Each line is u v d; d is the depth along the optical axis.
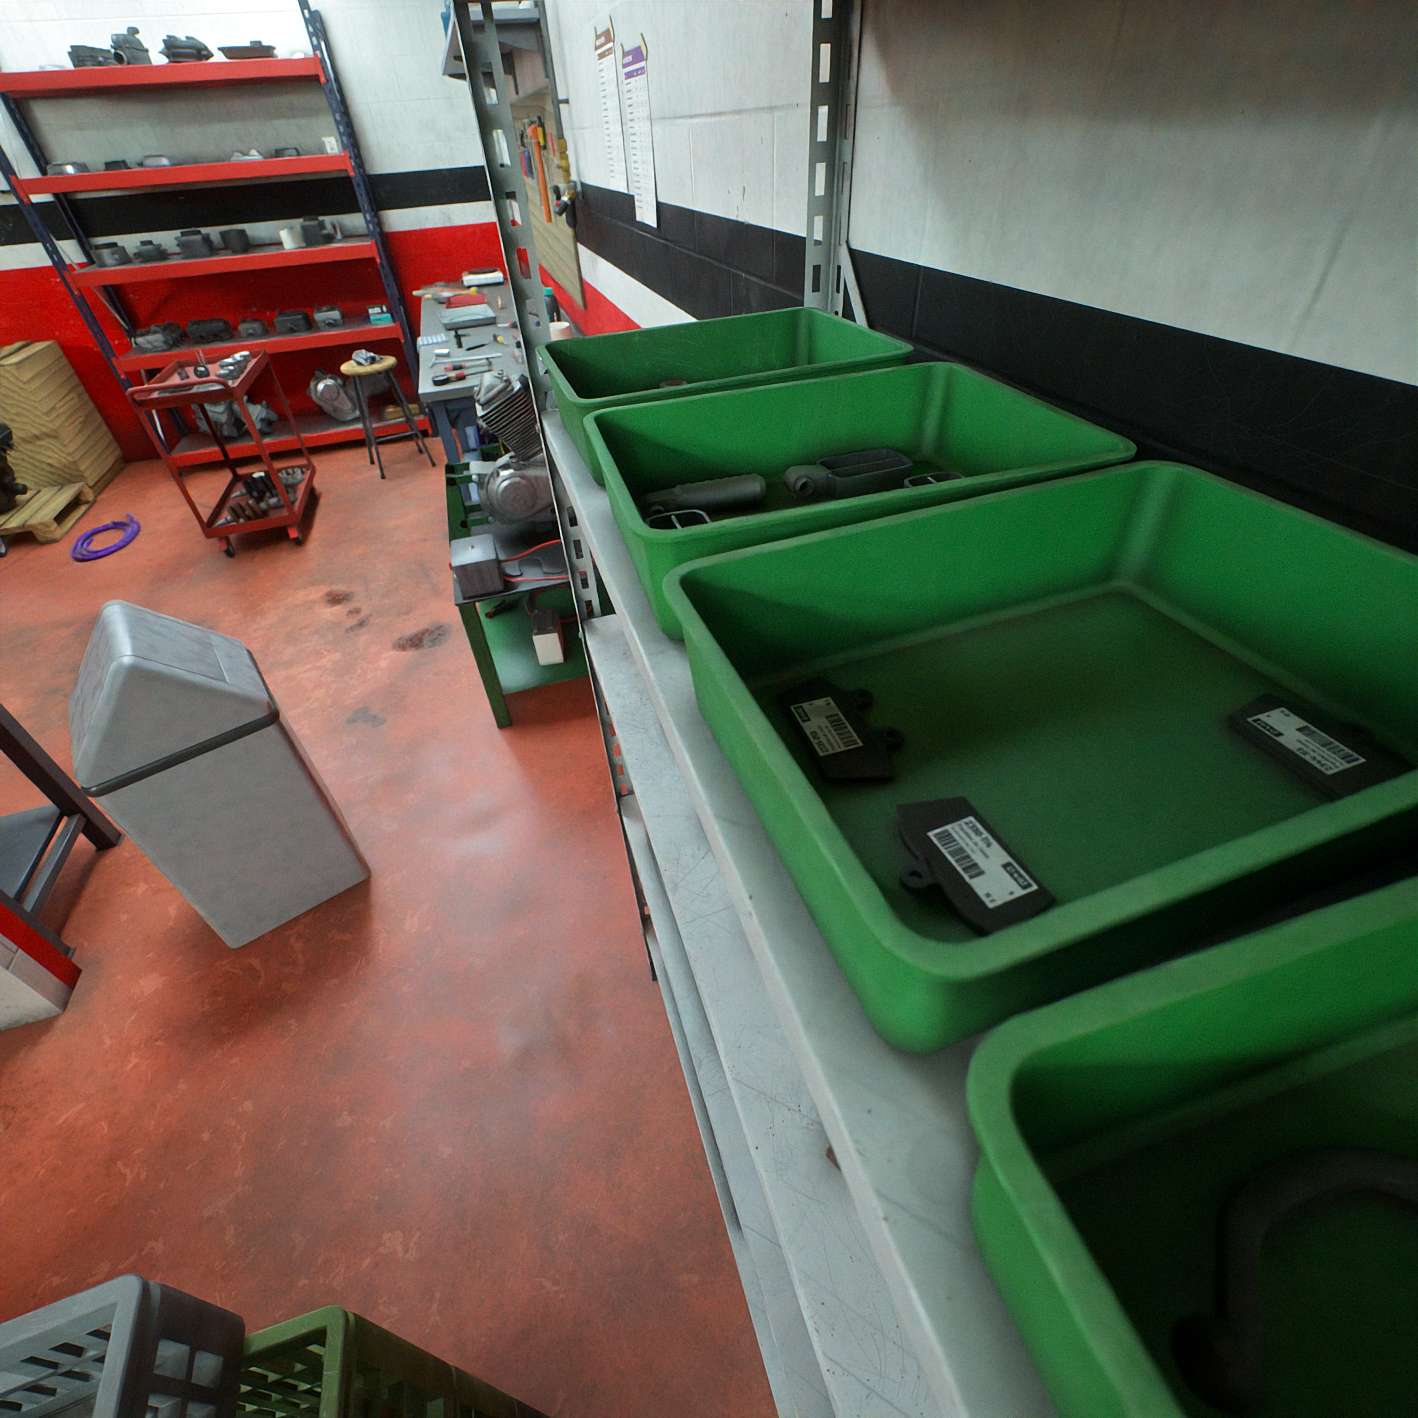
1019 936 0.192
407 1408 0.713
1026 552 0.433
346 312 4.714
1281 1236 0.202
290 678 2.748
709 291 1.325
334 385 4.599
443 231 4.608
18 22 3.580
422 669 2.742
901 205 0.711
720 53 1.035
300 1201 1.374
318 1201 1.372
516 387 2.122
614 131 1.706
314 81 4.012
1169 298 0.464
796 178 0.905
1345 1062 0.237
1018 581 0.445
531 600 2.812
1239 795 0.328
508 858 1.998
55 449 4.154
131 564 3.619
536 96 2.593
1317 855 0.247
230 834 1.645
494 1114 1.476
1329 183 0.366
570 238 2.609
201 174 3.755
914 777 0.349
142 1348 0.444
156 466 4.771
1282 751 0.336
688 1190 1.350
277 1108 1.511
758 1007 0.583
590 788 2.192
